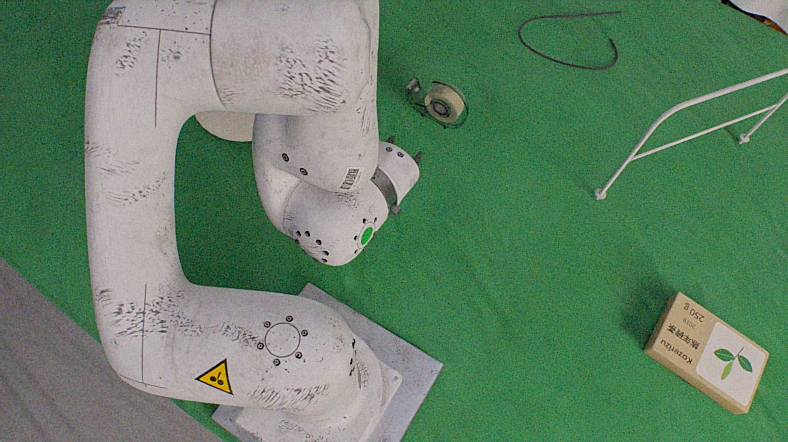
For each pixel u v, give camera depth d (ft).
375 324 1.929
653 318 1.993
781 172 2.351
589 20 2.798
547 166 2.321
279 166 1.468
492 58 2.628
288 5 0.847
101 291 0.940
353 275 2.056
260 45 0.846
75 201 2.184
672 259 2.117
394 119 2.424
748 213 2.234
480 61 2.615
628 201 2.246
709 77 2.631
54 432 4.285
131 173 0.931
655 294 2.042
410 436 1.777
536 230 2.168
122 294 0.950
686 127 2.458
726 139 2.433
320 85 0.884
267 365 0.961
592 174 2.308
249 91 0.898
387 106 2.460
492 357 1.914
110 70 0.859
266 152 1.446
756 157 2.388
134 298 0.964
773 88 2.620
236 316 0.998
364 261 2.085
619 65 2.639
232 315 0.999
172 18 0.843
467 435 1.781
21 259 2.046
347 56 0.870
